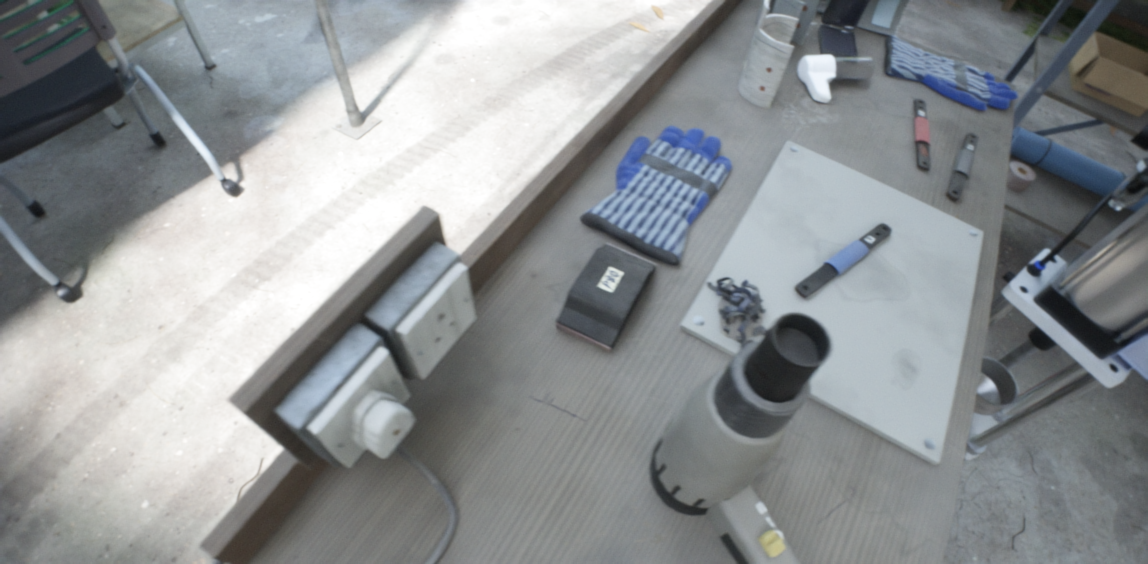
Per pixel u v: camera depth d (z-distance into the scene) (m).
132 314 1.445
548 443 0.512
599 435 0.519
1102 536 1.258
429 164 1.812
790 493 0.498
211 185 1.720
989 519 1.273
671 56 0.785
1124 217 1.592
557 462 0.503
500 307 0.589
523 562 0.455
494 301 0.592
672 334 0.583
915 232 0.677
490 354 0.558
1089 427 1.425
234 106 1.941
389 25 2.270
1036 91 1.308
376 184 1.751
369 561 0.447
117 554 1.118
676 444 0.413
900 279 0.633
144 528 1.153
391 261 0.394
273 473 0.431
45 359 1.354
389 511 0.470
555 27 2.316
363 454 0.495
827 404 0.543
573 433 0.519
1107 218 1.581
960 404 0.557
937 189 0.739
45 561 1.094
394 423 0.381
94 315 1.436
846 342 0.580
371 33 2.231
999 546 1.238
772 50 0.734
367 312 0.391
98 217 1.627
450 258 0.421
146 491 1.197
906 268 0.643
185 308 1.466
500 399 0.533
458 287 0.429
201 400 1.326
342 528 0.460
